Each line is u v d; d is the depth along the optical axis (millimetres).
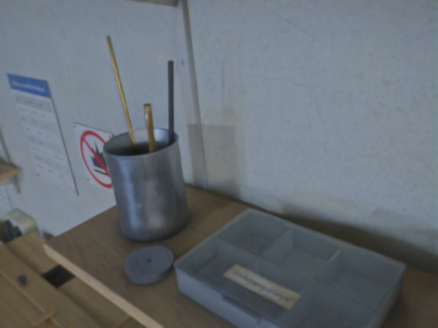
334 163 512
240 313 390
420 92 414
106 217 637
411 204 465
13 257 1191
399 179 463
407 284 451
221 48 565
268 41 510
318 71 480
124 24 685
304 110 512
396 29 408
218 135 633
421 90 413
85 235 598
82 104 879
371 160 477
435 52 392
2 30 1004
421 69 406
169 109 532
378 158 471
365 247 528
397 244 496
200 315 438
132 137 590
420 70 407
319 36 463
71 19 785
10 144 1264
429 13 383
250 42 529
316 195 549
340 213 534
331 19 447
